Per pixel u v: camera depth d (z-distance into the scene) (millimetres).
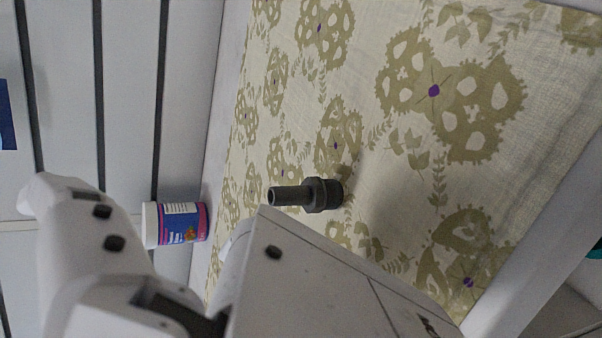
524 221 134
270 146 348
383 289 114
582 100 117
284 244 100
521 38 133
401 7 188
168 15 473
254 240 91
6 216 530
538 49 128
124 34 464
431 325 109
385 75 200
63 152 513
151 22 469
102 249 70
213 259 553
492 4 143
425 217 176
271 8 344
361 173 221
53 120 486
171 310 68
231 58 465
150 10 461
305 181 236
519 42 134
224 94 495
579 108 118
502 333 155
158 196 611
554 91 124
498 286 144
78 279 62
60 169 524
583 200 118
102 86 499
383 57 201
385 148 201
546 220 128
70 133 503
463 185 157
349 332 75
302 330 66
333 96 248
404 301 115
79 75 469
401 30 189
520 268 137
